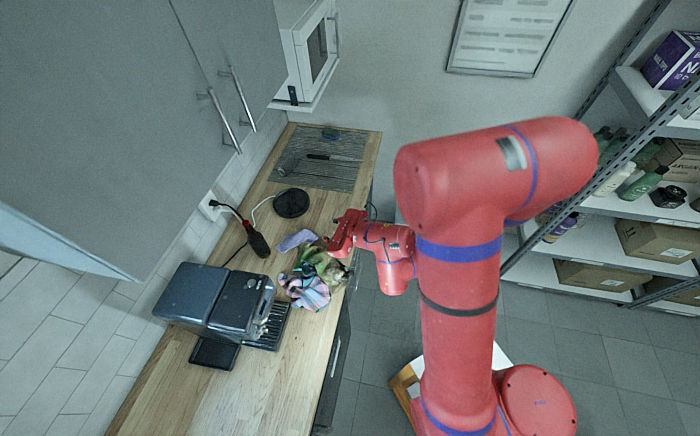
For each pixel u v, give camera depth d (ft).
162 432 2.661
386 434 4.944
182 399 2.817
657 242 4.582
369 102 4.902
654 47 3.438
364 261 7.001
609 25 3.361
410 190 1.211
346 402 5.242
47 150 1.097
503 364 2.892
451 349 1.493
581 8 3.291
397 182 1.362
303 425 2.667
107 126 1.302
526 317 6.088
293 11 3.104
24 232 1.255
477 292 1.307
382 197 6.983
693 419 4.966
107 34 1.239
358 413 5.137
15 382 1.917
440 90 4.454
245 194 4.457
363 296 6.462
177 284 2.516
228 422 2.695
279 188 4.524
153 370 2.981
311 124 5.541
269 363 2.994
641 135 2.999
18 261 1.835
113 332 2.581
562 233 4.903
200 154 1.933
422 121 4.982
